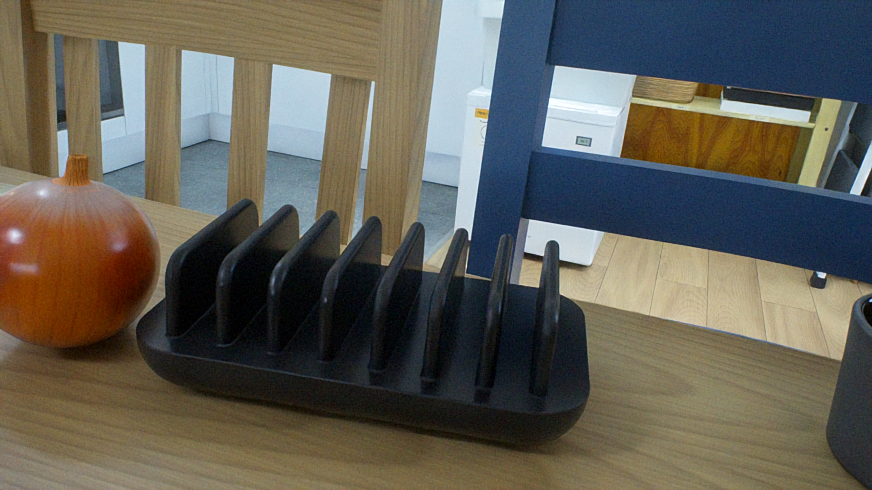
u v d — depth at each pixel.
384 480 0.270
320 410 0.306
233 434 0.287
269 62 0.571
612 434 0.307
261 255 0.316
